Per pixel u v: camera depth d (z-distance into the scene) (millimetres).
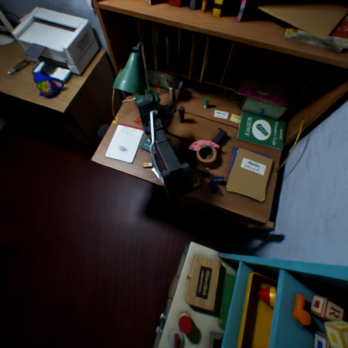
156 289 1443
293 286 370
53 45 1078
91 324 1366
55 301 1415
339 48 610
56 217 1632
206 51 873
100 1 713
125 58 1014
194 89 1178
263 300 572
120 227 1602
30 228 1600
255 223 835
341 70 728
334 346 301
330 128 763
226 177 974
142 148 1021
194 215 1638
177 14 687
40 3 1184
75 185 1733
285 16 616
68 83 1195
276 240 882
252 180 949
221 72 1067
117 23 860
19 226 1605
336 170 651
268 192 946
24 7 1251
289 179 955
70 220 1623
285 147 1135
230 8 699
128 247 1547
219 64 1088
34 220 1623
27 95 1161
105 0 716
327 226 606
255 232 1149
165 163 609
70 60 1111
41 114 2008
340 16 616
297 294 361
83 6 1103
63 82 1182
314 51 620
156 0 715
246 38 643
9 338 1337
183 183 626
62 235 1580
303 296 350
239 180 949
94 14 1123
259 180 949
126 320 1374
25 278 1469
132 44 1035
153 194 1703
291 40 639
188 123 1090
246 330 546
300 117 945
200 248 930
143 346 1322
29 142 1889
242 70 1072
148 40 1015
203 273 846
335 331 297
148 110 742
